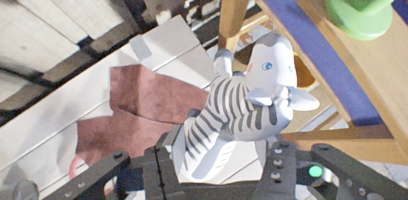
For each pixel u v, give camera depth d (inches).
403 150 8.90
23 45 16.79
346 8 8.95
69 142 19.16
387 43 9.29
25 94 22.32
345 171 3.02
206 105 5.67
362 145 11.77
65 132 19.34
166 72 20.87
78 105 19.92
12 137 18.98
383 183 2.61
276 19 16.39
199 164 5.81
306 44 14.87
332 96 15.33
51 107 19.78
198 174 5.98
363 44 9.22
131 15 22.84
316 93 34.84
